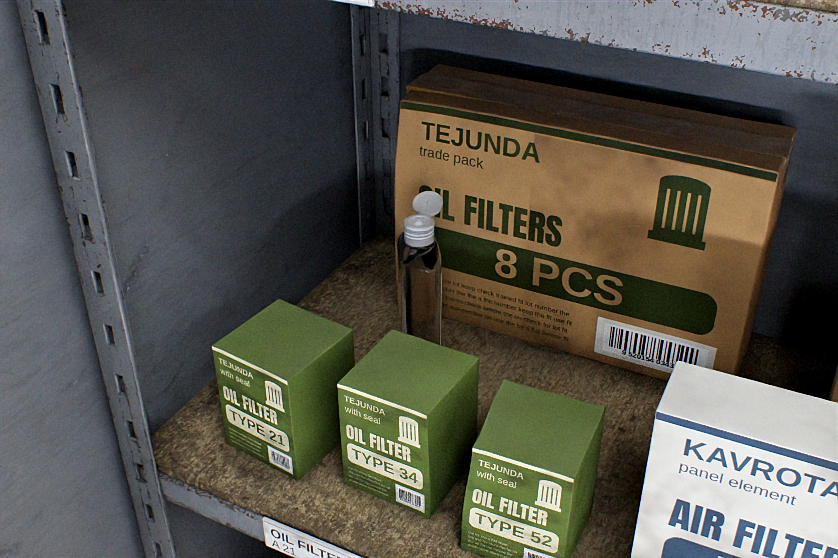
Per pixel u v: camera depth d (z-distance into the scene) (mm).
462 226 950
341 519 787
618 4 447
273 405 790
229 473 831
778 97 890
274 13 920
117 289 733
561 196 882
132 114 782
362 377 767
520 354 971
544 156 870
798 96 881
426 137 920
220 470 834
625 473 831
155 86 798
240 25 878
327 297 1056
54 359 773
